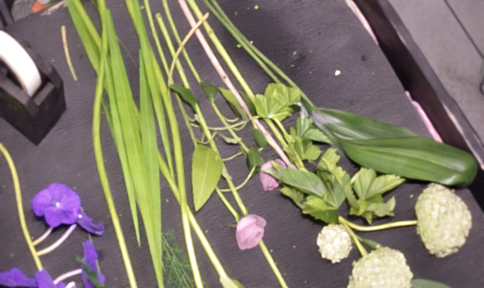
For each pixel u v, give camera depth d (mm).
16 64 1773
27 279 1722
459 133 1964
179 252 1777
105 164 1843
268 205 1816
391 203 1735
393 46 2071
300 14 1953
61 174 1836
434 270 1775
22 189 1825
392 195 1824
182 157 1834
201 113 1880
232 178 1835
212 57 1913
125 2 1957
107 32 1916
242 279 1767
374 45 1950
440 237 1743
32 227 1799
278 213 1812
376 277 1691
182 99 1892
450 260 1780
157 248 1755
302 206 1765
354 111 1883
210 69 1913
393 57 2087
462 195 1829
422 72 2008
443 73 2959
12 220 1804
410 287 1752
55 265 1776
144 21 1949
